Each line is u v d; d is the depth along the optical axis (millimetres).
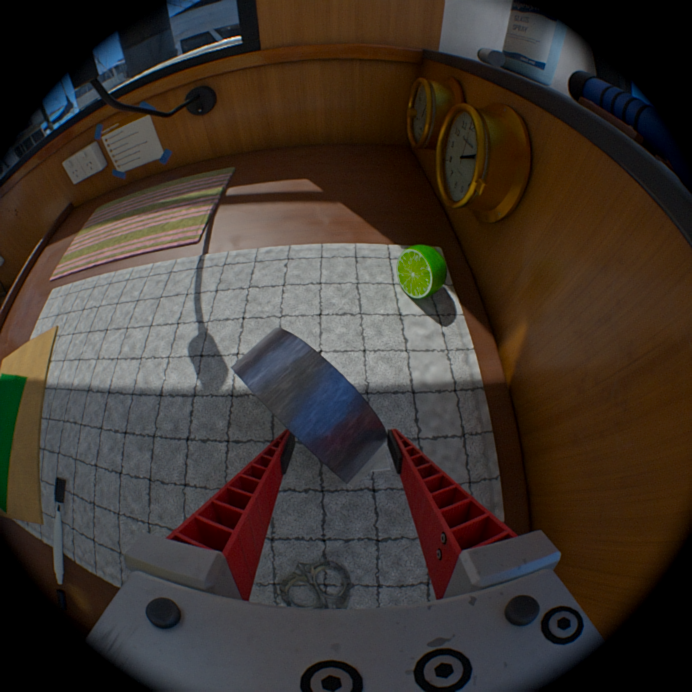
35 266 347
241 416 216
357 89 365
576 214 130
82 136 301
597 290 124
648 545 59
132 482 182
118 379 228
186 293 277
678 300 64
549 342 178
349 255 300
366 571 161
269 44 266
